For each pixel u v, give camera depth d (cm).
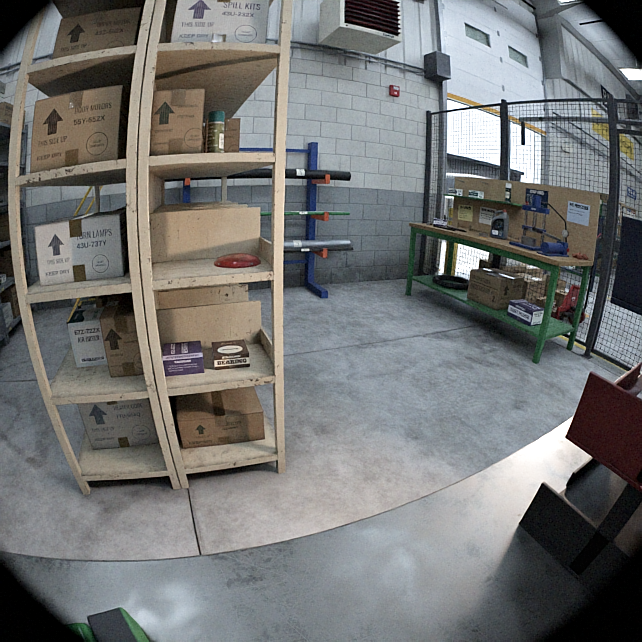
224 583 20.0
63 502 112.8
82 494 120.9
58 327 296.3
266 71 120.1
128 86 116.2
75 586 15.9
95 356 132.6
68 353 140.8
